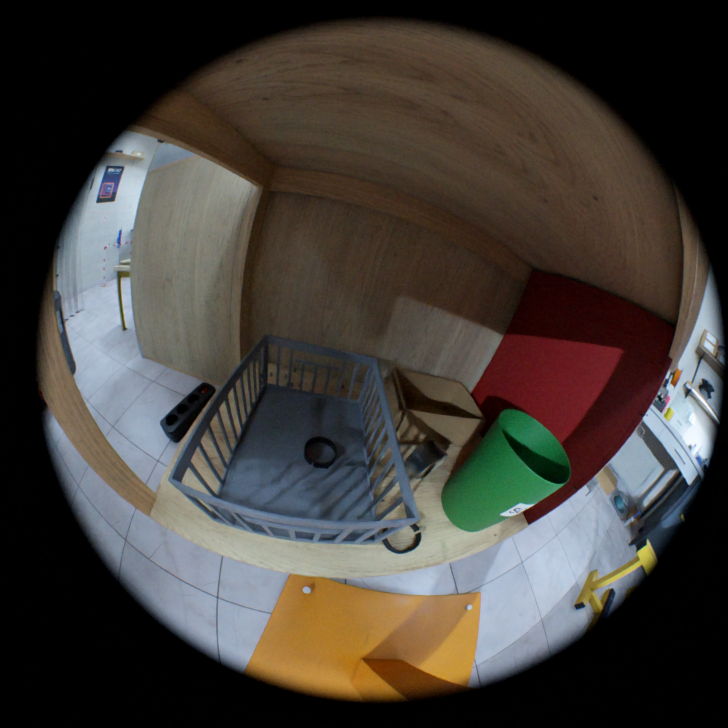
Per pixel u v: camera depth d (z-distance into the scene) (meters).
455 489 0.331
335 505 0.299
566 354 0.376
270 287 0.507
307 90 0.062
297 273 0.501
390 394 0.556
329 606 0.180
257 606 0.118
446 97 0.063
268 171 0.290
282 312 0.551
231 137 0.115
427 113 0.099
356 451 0.433
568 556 0.256
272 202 0.382
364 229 0.465
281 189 0.348
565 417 0.342
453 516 0.311
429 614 0.181
